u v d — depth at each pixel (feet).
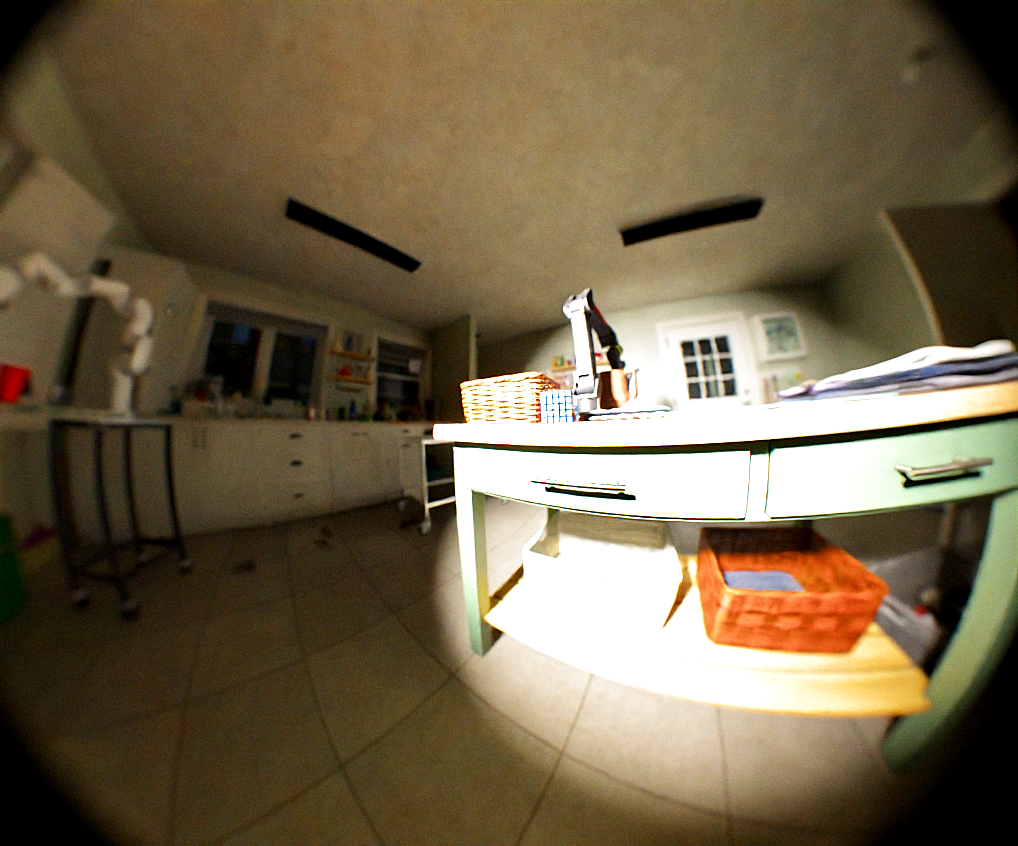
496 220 4.166
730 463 0.648
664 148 1.783
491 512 5.993
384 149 2.085
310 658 0.959
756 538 1.200
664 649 0.846
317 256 4.246
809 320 3.171
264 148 1.191
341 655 1.142
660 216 3.322
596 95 1.272
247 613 1.077
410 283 6.515
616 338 2.408
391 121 1.632
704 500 0.703
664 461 0.862
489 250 5.259
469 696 0.973
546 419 1.279
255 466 3.242
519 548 3.958
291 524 3.655
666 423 0.796
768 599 0.530
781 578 0.736
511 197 3.490
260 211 2.251
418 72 0.997
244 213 2.078
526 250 5.258
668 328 7.155
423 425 7.911
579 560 2.474
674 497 0.802
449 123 1.844
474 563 1.614
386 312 8.286
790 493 0.426
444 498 5.270
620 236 4.103
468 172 2.843
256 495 3.126
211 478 2.326
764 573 0.922
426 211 3.714
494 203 3.654
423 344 10.397
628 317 8.280
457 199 3.487
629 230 3.880
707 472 0.716
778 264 3.069
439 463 9.729
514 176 2.961
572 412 1.211
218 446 2.576
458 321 9.804
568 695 0.921
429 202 3.476
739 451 0.625
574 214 3.837
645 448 0.931
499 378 1.680
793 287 3.458
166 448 1.185
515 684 1.106
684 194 2.540
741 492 0.590
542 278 6.607
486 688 1.068
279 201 2.273
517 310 8.971
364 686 0.880
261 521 3.185
